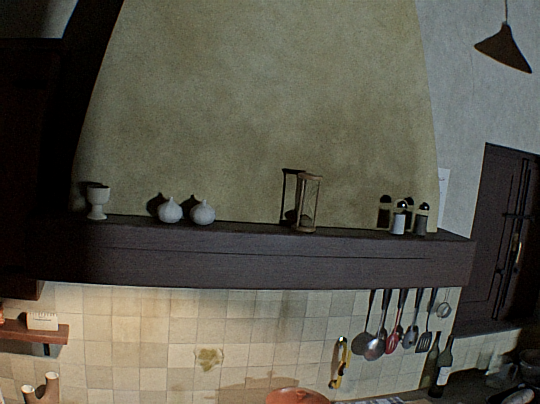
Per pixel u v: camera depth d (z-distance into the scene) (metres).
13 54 1.003
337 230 1.120
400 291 1.809
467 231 1.964
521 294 2.323
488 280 2.200
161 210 0.945
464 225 1.952
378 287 1.126
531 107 1.982
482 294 2.204
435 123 1.804
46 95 1.066
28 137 1.064
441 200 1.877
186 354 1.629
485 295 2.214
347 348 1.801
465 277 1.221
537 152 2.045
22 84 1.027
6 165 1.059
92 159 0.941
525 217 2.181
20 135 1.055
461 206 1.926
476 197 1.948
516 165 2.141
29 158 1.074
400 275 1.142
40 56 1.032
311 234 1.043
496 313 2.272
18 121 1.049
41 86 1.048
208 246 0.966
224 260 0.983
